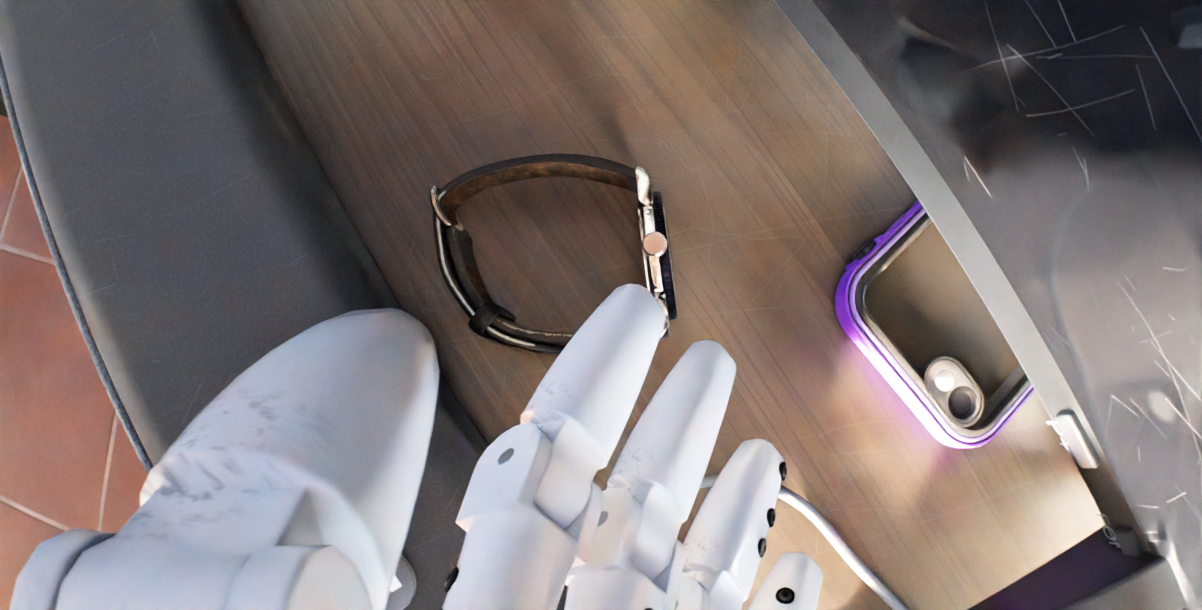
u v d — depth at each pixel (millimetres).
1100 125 126
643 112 266
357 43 264
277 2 265
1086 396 175
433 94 263
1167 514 161
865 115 203
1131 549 181
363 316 56
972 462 255
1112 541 196
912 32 163
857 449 253
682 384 136
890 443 254
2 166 801
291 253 192
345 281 194
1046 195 152
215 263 190
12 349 768
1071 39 121
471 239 251
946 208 193
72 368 772
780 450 252
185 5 201
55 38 197
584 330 124
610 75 268
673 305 227
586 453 113
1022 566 250
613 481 127
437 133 261
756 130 268
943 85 164
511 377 250
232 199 193
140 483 759
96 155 192
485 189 253
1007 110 149
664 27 272
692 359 141
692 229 261
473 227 257
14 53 196
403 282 253
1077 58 122
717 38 273
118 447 763
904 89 179
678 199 262
